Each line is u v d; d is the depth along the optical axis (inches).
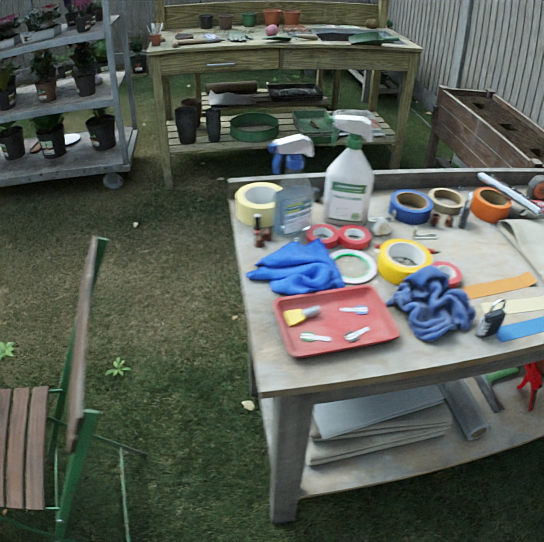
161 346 69.20
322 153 119.97
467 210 39.80
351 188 38.25
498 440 47.76
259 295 33.93
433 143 107.82
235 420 59.90
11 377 62.93
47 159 101.67
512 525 46.14
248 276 35.10
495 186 42.14
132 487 51.41
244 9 100.78
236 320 74.59
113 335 71.15
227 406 61.52
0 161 102.18
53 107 86.82
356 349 30.08
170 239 90.96
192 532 47.26
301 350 29.78
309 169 113.33
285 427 32.88
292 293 33.19
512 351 29.82
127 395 62.14
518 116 92.08
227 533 47.32
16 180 95.65
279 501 43.33
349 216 40.07
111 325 72.24
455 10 123.03
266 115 110.69
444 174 45.91
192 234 91.48
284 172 111.99
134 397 61.54
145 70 181.29
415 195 43.17
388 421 45.45
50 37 80.29
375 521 48.85
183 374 65.14
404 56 92.62
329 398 31.40
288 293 33.32
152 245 89.26
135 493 50.93
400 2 159.25
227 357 68.01
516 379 54.60
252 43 86.66
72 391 25.47
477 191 43.04
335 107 129.11
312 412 32.04
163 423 59.27
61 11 169.13
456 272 35.24
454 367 29.50
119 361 67.21
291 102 130.94
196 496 51.27
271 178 43.38
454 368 29.59
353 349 30.08
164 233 91.52
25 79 185.78
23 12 163.67
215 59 87.64
